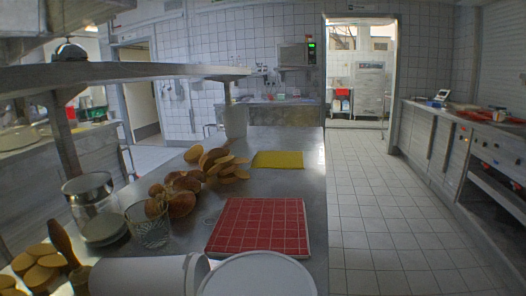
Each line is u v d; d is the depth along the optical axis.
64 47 0.331
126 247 0.393
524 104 1.487
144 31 3.422
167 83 3.650
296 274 0.192
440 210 1.790
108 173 0.425
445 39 2.558
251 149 0.980
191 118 3.698
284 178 0.691
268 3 2.917
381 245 1.482
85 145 1.445
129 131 4.268
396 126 3.106
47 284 0.263
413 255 1.342
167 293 0.233
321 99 3.220
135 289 0.235
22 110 2.446
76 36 4.710
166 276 0.245
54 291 0.262
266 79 3.270
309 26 2.921
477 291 0.951
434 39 2.598
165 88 3.688
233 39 3.191
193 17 3.191
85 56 0.370
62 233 0.232
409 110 2.703
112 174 1.711
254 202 0.543
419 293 1.050
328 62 6.189
